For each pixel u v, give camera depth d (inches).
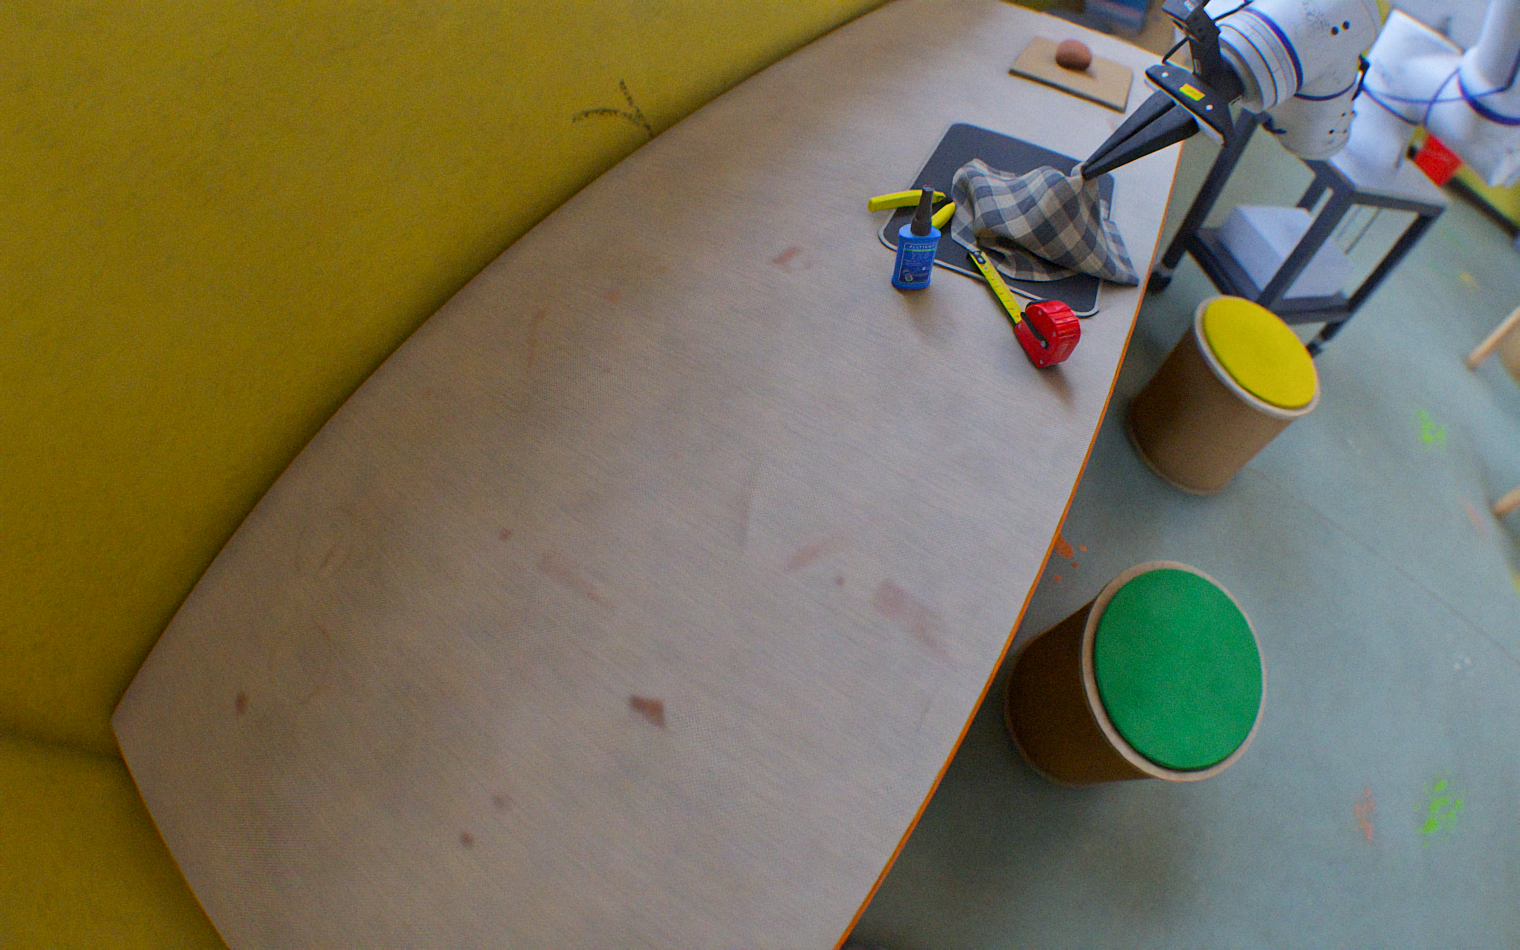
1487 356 47.50
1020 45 34.29
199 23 8.49
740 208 23.82
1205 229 45.17
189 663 14.50
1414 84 22.49
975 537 16.68
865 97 28.99
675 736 14.23
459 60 16.46
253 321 14.91
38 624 10.32
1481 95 17.26
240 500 17.10
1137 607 25.48
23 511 9.26
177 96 9.14
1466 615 35.44
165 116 9.14
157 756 12.86
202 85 9.60
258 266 14.19
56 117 6.44
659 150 26.43
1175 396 37.93
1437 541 39.12
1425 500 41.25
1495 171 19.88
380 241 18.01
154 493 13.64
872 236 22.84
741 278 21.68
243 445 16.44
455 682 14.75
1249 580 38.36
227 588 15.86
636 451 18.13
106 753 13.50
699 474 17.73
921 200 18.04
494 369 19.89
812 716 14.46
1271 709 33.70
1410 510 40.77
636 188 24.84
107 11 6.15
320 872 11.94
